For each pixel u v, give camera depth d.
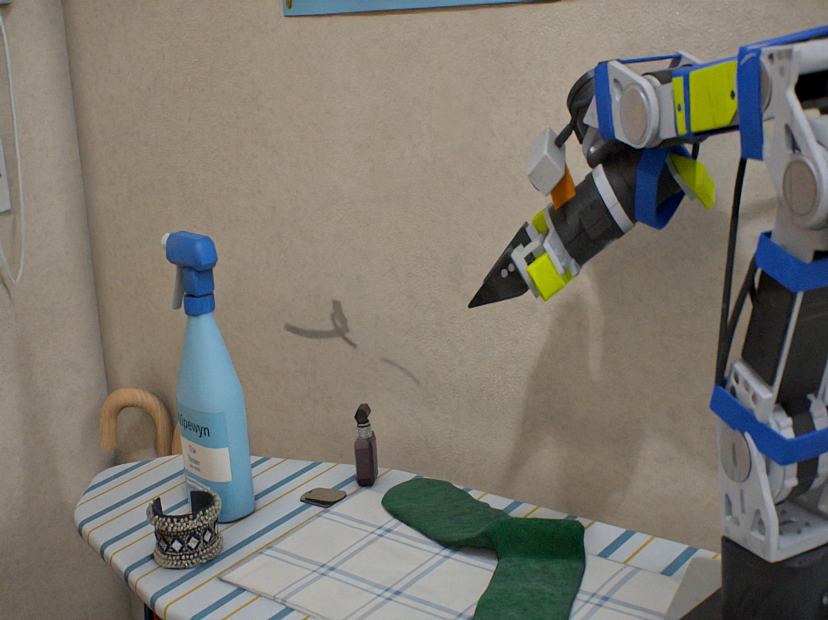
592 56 1.204
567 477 1.325
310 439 1.586
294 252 1.537
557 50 1.229
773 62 0.869
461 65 1.311
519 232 1.176
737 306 0.928
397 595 1.156
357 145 1.432
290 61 1.477
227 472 1.331
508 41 1.266
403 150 1.387
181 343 1.725
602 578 1.145
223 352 1.332
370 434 1.396
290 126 1.499
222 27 1.544
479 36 1.288
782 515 0.997
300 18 1.453
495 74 1.284
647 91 1.002
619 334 1.246
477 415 1.392
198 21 1.571
